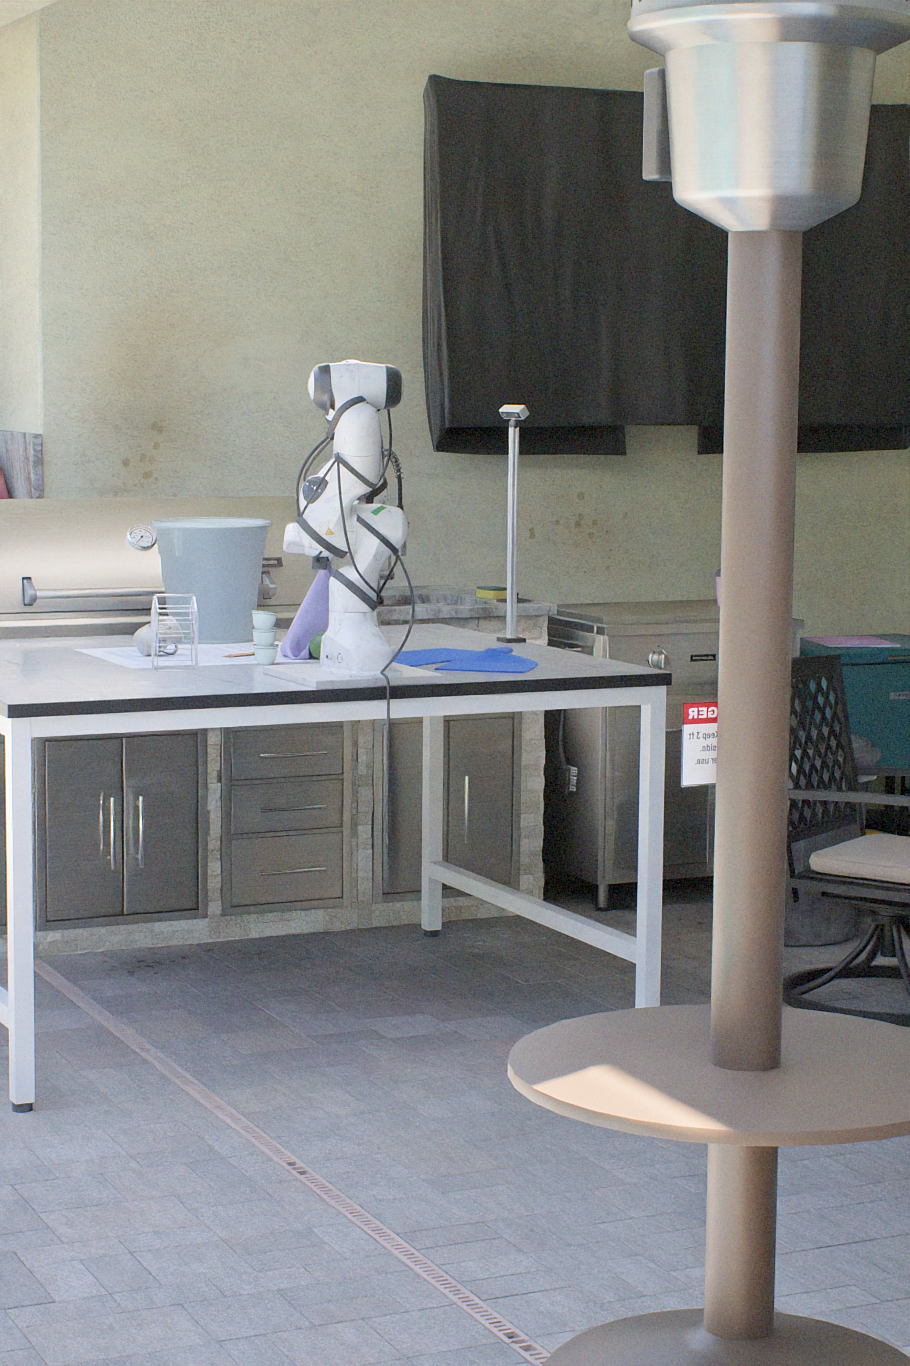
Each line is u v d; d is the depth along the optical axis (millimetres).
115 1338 4284
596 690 6090
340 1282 4557
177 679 5922
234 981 6811
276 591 7252
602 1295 4505
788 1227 4878
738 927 2112
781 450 2065
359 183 7977
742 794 2098
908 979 6511
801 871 6573
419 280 8098
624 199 8133
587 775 7723
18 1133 5431
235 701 5679
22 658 6324
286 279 7913
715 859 2129
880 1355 2211
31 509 7117
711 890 8085
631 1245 4768
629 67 8320
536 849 7691
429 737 7293
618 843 7700
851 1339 2239
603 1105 2021
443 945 7267
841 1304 4475
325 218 7943
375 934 7400
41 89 7528
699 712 2131
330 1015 6459
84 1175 5155
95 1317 4378
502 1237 4810
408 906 7529
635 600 8557
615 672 6152
